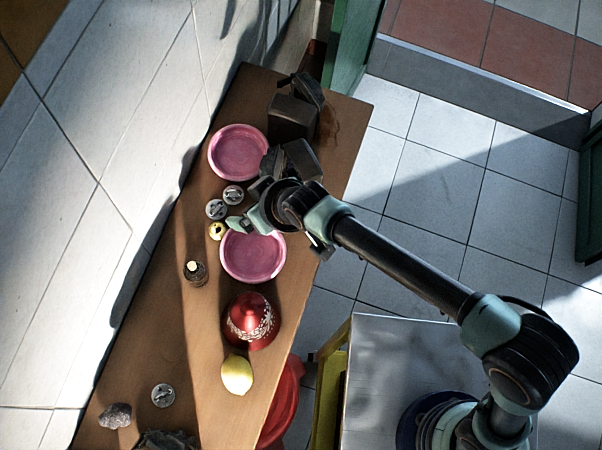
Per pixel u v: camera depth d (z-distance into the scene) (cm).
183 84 87.8
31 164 52.1
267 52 140.2
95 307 82.7
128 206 82.7
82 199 66.1
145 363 95.5
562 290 191.7
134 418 92.2
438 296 48.4
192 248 103.0
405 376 96.5
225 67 107.9
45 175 55.5
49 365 72.0
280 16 139.6
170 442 79.3
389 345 98.0
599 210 186.6
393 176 200.2
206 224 104.8
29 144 50.5
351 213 60.3
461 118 211.0
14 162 49.0
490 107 214.0
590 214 192.6
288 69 180.5
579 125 215.6
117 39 60.4
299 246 105.0
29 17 43.5
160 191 95.5
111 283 86.3
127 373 94.6
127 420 89.1
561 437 174.6
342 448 91.6
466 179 202.6
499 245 195.1
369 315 99.5
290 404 128.7
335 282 185.6
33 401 70.1
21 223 53.8
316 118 103.0
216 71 103.0
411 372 96.8
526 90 218.6
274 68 156.9
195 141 106.0
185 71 86.5
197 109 100.0
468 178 202.8
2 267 52.8
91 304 80.6
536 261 194.4
